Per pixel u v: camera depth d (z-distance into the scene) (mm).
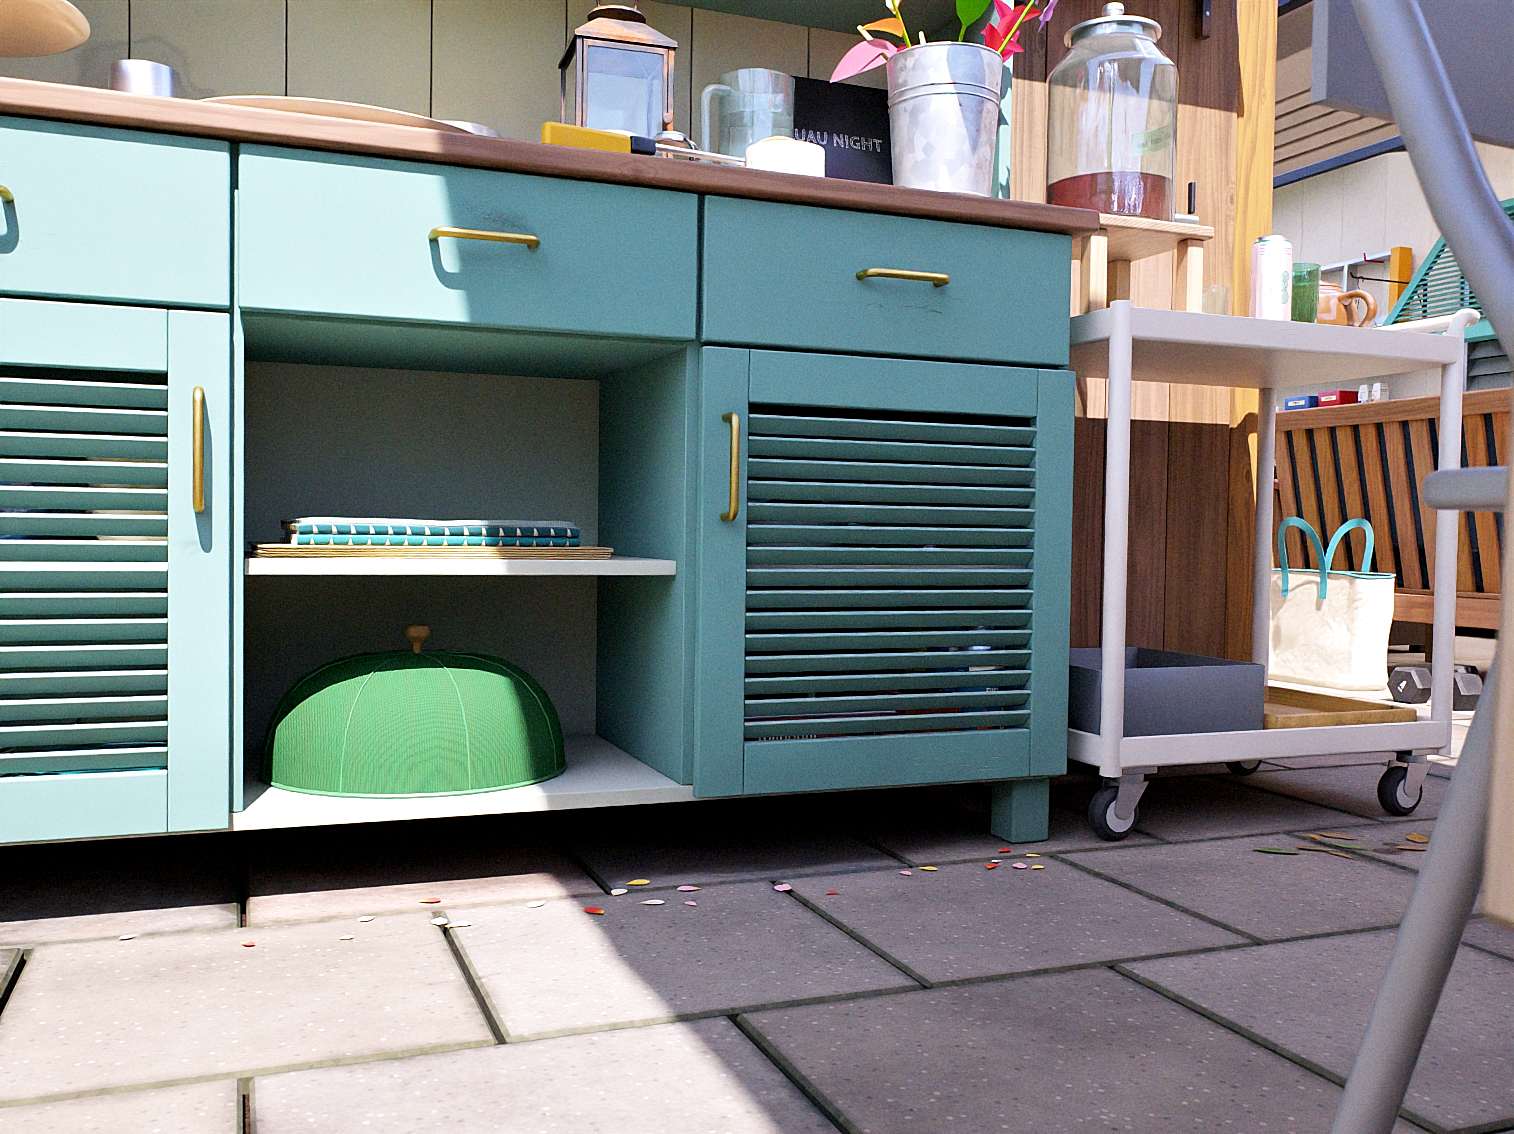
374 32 1853
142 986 1210
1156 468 2388
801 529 1642
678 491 1630
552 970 1269
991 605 1763
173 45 1761
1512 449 262
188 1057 1052
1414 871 1702
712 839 1812
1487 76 632
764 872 1642
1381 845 1833
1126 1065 1064
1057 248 1763
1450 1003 1214
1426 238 6969
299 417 1835
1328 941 1394
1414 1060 547
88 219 1341
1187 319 1810
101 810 1365
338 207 1429
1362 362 1993
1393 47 521
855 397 1662
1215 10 2400
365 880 1578
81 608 1361
